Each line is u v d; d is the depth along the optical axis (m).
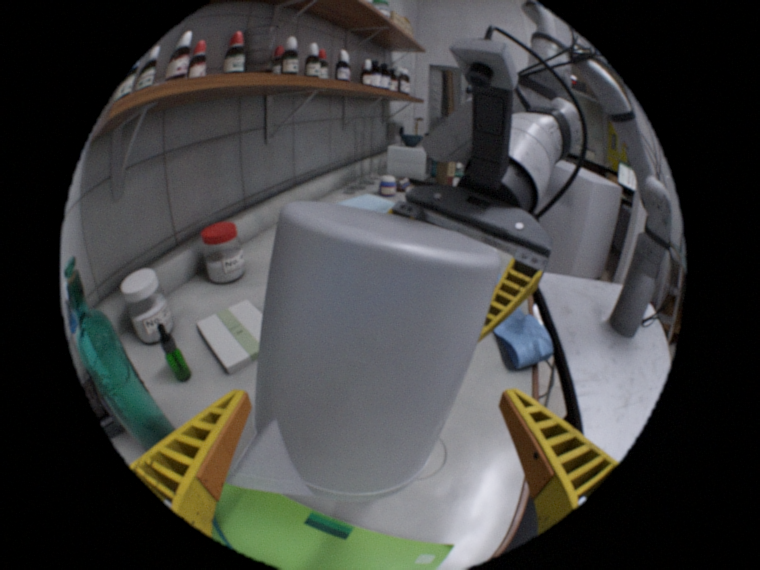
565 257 1.817
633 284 0.405
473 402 0.305
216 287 0.484
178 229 0.466
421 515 0.189
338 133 0.953
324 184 0.923
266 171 0.671
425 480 0.224
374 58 1.049
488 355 0.370
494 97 0.167
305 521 0.175
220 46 0.390
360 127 1.101
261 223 0.681
